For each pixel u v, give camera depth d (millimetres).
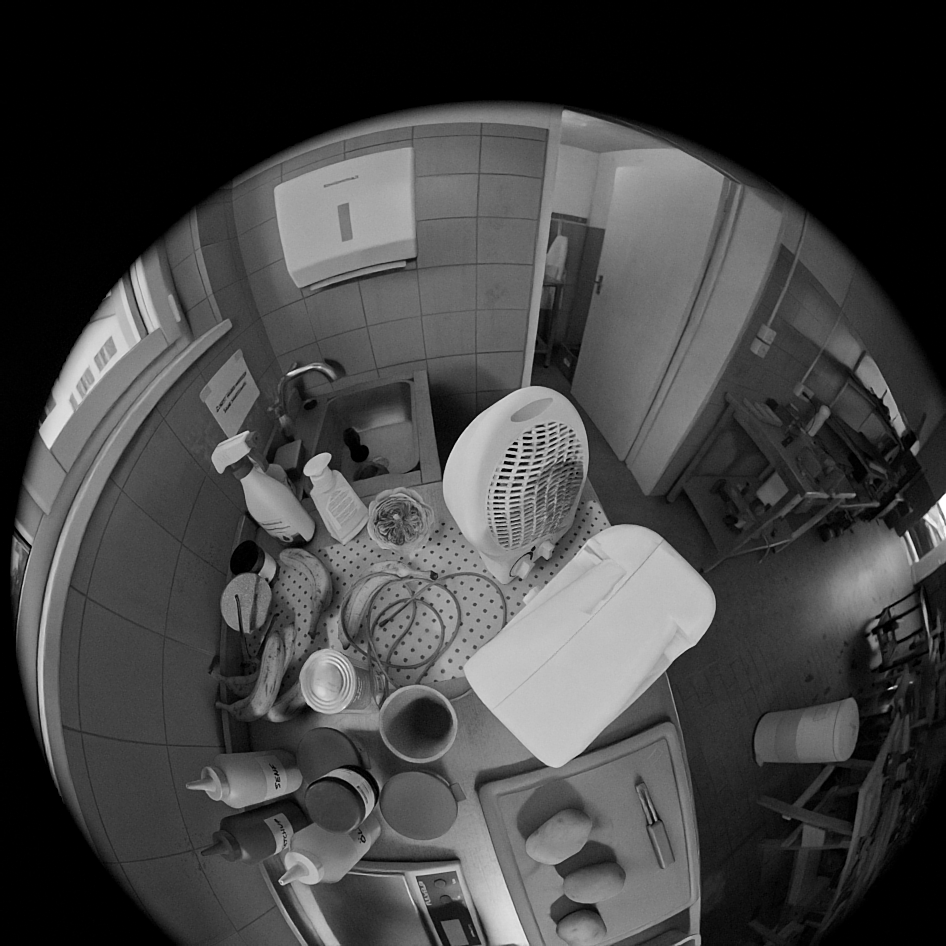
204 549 348
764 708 1196
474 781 348
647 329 1077
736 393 944
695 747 1137
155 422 189
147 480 200
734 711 1202
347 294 455
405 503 429
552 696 207
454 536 491
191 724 240
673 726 367
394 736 294
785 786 973
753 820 916
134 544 185
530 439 323
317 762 292
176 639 257
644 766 344
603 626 204
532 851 266
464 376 818
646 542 206
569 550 489
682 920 214
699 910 219
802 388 779
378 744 360
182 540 291
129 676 149
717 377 877
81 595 84
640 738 361
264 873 202
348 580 453
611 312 1249
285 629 388
